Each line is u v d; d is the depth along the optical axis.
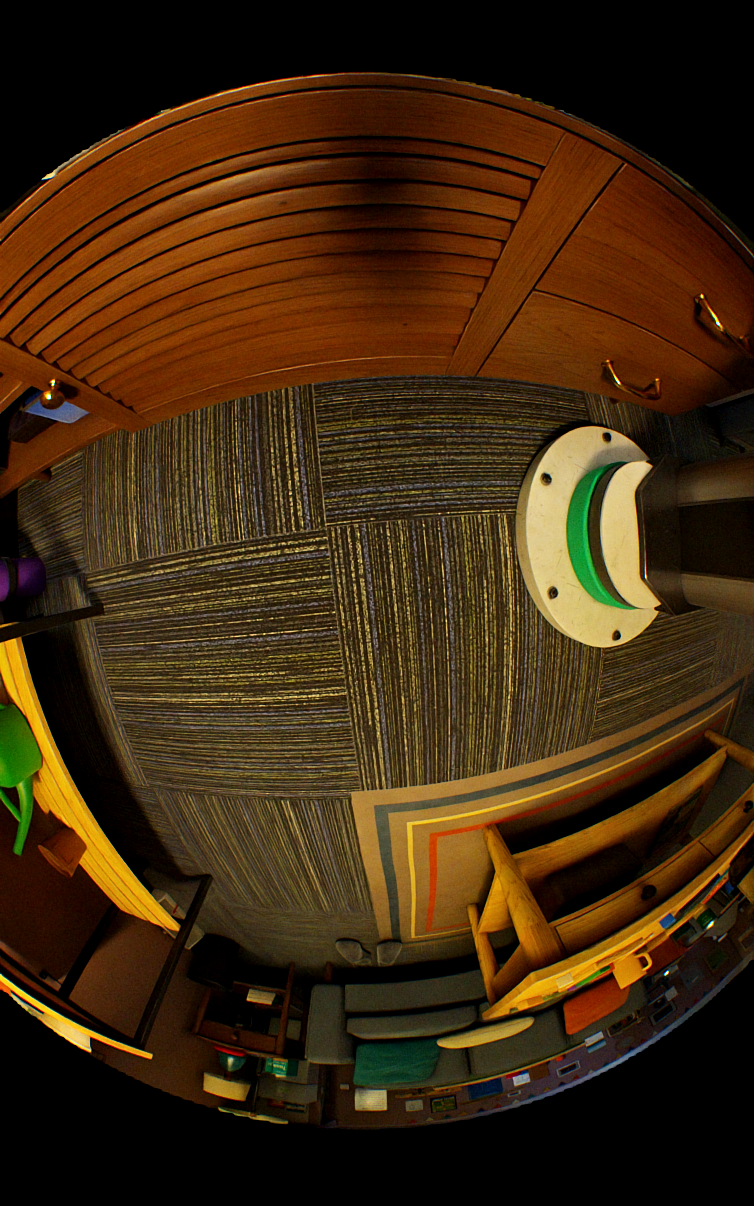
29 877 0.278
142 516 0.537
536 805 0.641
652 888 0.262
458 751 0.611
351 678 0.584
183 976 0.545
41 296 0.073
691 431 0.489
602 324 0.200
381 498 0.536
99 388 0.247
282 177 0.067
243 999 0.737
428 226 0.122
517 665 0.582
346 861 0.668
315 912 0.721
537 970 0.214
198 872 0.697
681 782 0.511
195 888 0.718
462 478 0.530
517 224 0.102
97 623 0.571
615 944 0.190
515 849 0.670
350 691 0.588
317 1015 0.481
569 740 0.613
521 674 0.585
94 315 0.137
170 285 0.145
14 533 0.521
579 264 0.125
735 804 0.306
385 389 0.504
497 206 0.089
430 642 0.574
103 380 0.233
